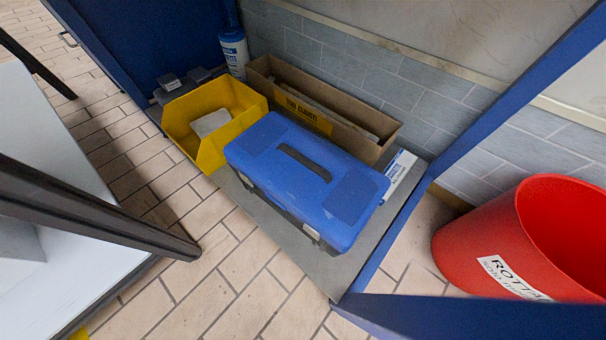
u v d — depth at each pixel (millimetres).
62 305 430
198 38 876
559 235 538
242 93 753
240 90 748
